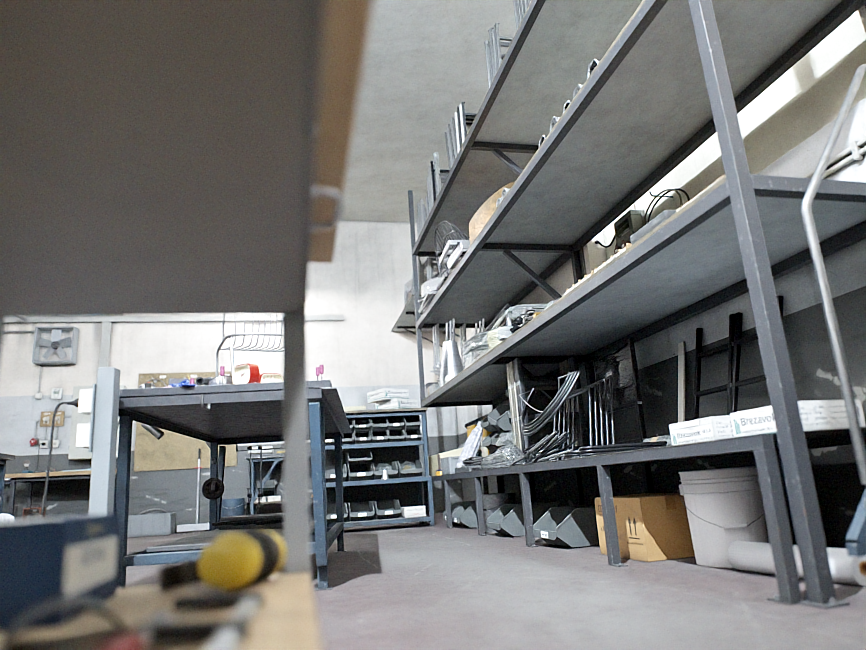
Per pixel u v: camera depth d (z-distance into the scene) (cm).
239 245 81.8
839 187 191.7
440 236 659.6
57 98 49.5
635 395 343.4
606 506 256.1
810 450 261.2
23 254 79.4
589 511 325.6
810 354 260.9
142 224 73.5
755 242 178.5
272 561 93.0
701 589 188.7
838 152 245.5
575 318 344.2
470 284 553.0
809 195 168.6
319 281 847.2
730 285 300.9
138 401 229.7
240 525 346.6
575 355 450.9
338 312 842.0
